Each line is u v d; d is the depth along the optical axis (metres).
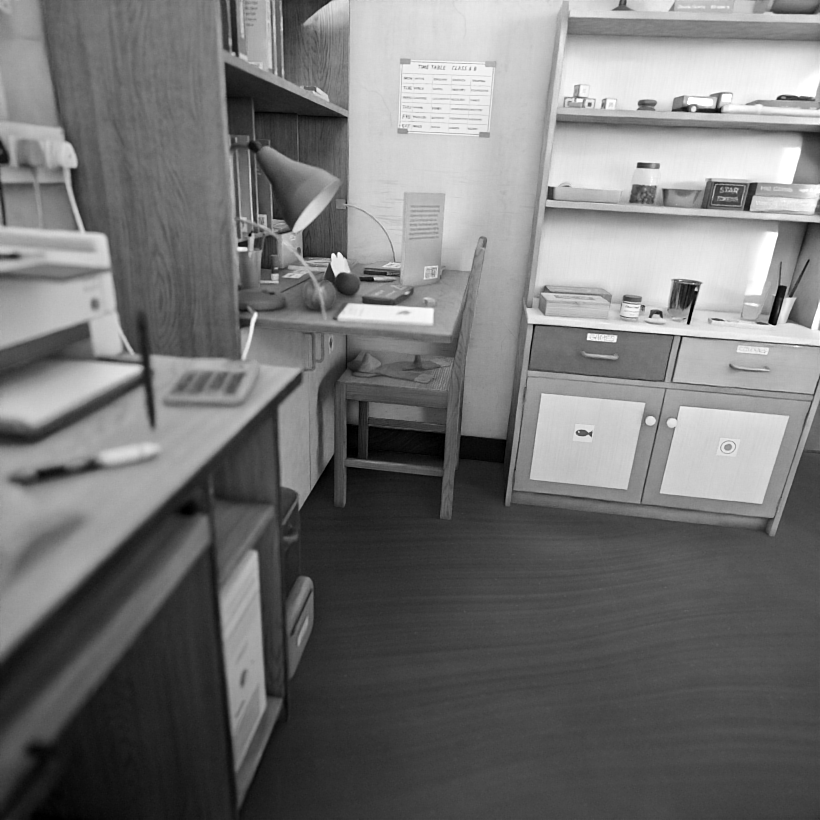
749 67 1.723
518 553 1.743
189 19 0.997
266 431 0.923
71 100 1.071
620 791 1.068
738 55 1.716
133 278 1.179
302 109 1.735
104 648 0.505
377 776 1.071
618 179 1.876
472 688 1.268
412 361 2.010
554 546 1.786
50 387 0.723
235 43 1.243
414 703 1.224
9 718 0.423
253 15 1.365
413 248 1.610
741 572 1.711
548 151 1.695
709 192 1.738
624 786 1.077
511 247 2.013
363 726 1.167
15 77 0.993
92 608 0.540
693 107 1.657
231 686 0.907
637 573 1.681
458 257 2.049
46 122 1.070
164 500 0.530
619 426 1.833
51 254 0.774
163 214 1.124
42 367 0.791
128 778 0.902
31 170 0.982
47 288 0.728
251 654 0.984
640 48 1.742
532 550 1.761
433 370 1.926
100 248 0.819
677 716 1.228
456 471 2.216
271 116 1.864
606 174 1.876
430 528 1.844
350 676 1.282
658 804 1.049
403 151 1.949
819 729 1.215
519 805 1.034
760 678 1.336
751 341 1.692
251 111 1.523
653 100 1.668
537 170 1.915
